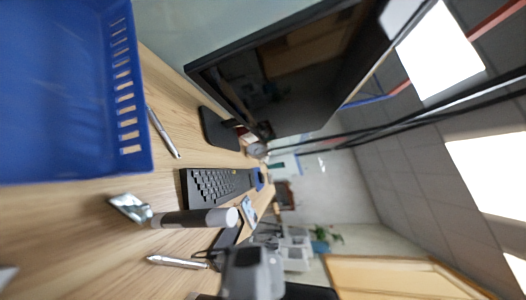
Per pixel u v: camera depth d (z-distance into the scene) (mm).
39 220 98
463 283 1713
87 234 117
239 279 81
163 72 269
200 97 386
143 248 152
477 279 1695
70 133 122
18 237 89
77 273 106
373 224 3462
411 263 2102
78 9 158
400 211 2671
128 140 143
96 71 156
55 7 139
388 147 2468
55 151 111
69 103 128
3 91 97
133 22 162
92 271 113
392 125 1448
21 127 100
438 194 1846
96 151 136
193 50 302
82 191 121
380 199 3209
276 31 142
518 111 1052
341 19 139
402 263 2201
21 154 97
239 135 611
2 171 89
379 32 160
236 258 103
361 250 2579
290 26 139
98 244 121
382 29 157
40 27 124
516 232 1254
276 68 193
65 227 107
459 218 1684
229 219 141
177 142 249
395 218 2884
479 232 1528
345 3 125
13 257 86
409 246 2496
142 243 152
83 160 125
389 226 3186
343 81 251
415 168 2065
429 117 1379
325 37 156
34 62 115
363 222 3585
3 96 97
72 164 118
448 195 1727
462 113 1327
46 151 107
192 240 217
